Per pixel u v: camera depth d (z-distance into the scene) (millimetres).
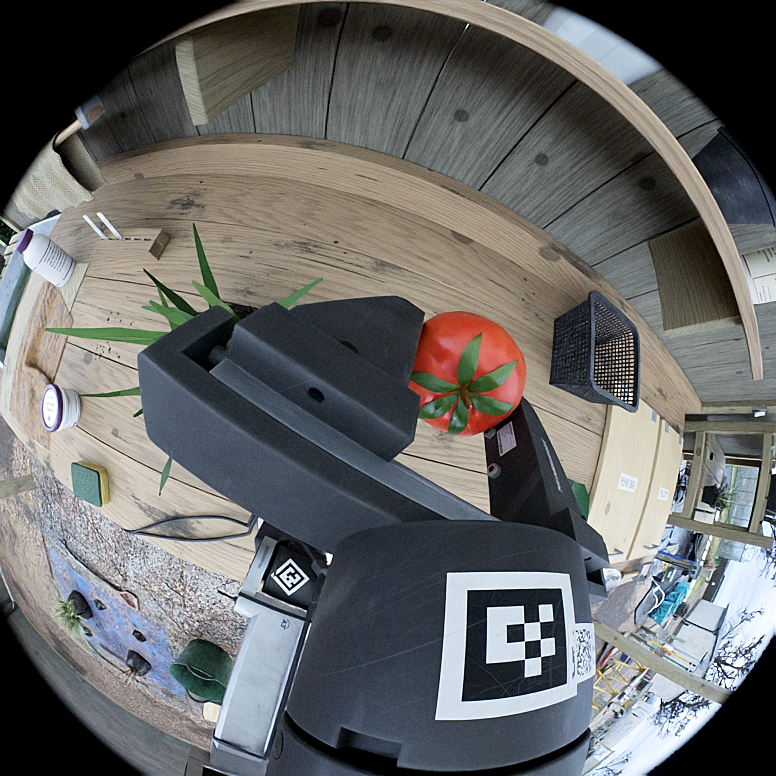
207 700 699
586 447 507
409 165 323
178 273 324
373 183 356
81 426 272
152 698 731
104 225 255
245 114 213
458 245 437
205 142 237
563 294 493
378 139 289
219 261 342
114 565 876
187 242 324
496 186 332
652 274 329
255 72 96
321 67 139
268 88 166
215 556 340
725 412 513
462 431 114
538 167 258
